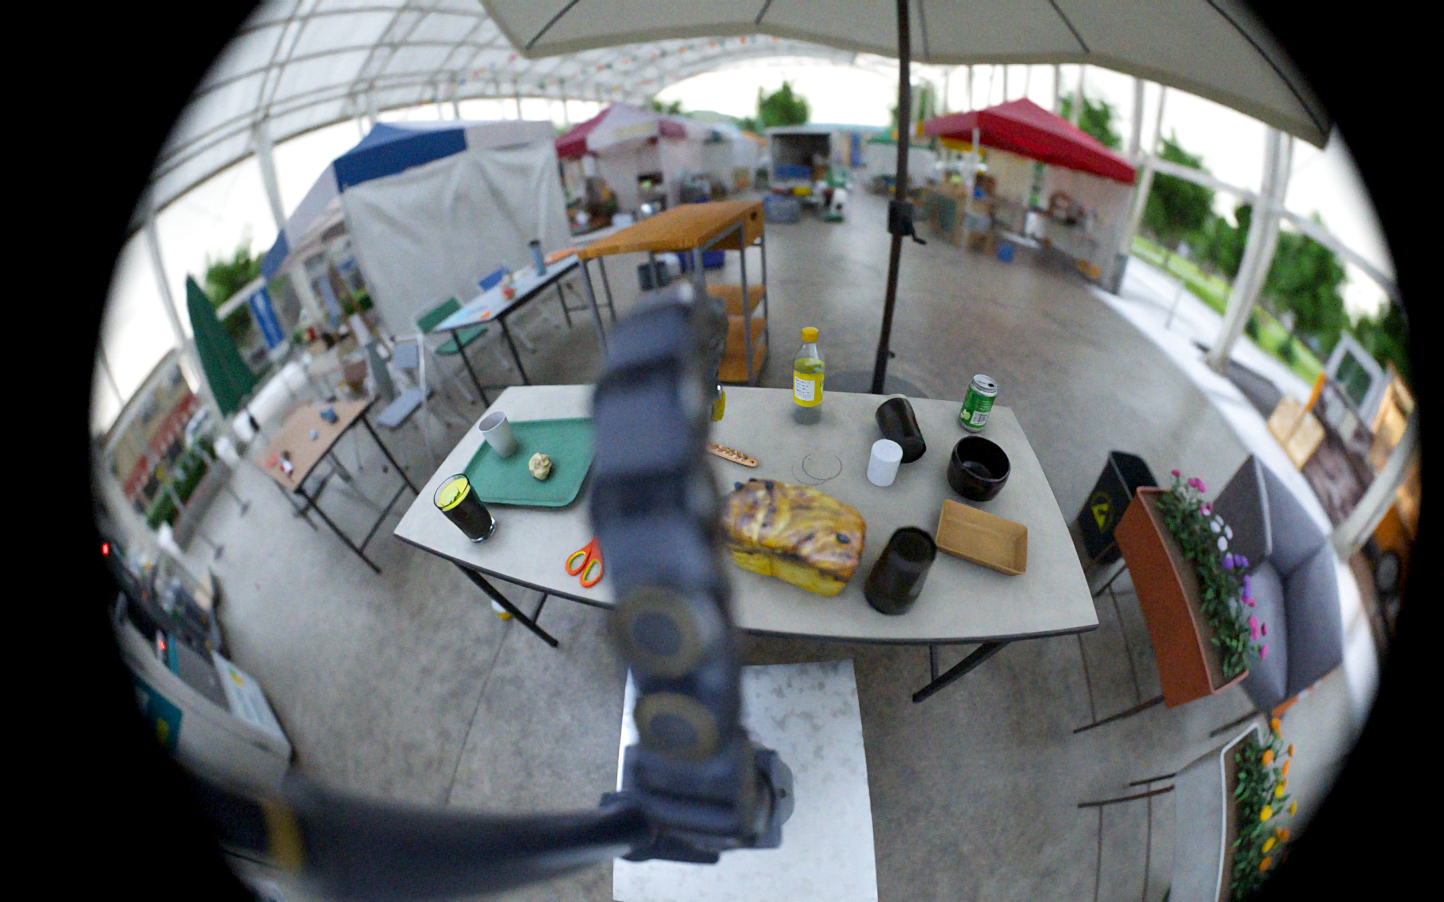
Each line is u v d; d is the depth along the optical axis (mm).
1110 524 1070
